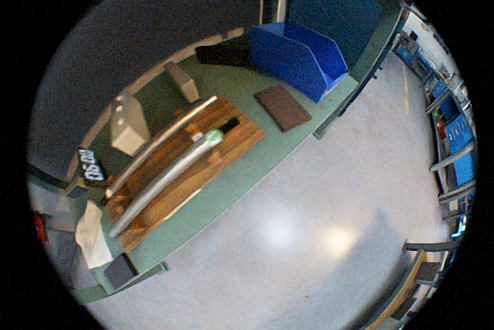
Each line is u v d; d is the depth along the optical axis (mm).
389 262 439
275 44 240
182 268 504
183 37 338
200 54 315
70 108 146
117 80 272
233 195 228
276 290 471
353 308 349
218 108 272
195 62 359
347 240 542
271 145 257
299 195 632
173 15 232
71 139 201
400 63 1678
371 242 519
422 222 482
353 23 269
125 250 169
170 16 229
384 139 743
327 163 684
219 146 244
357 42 335
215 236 571
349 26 297
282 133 265
